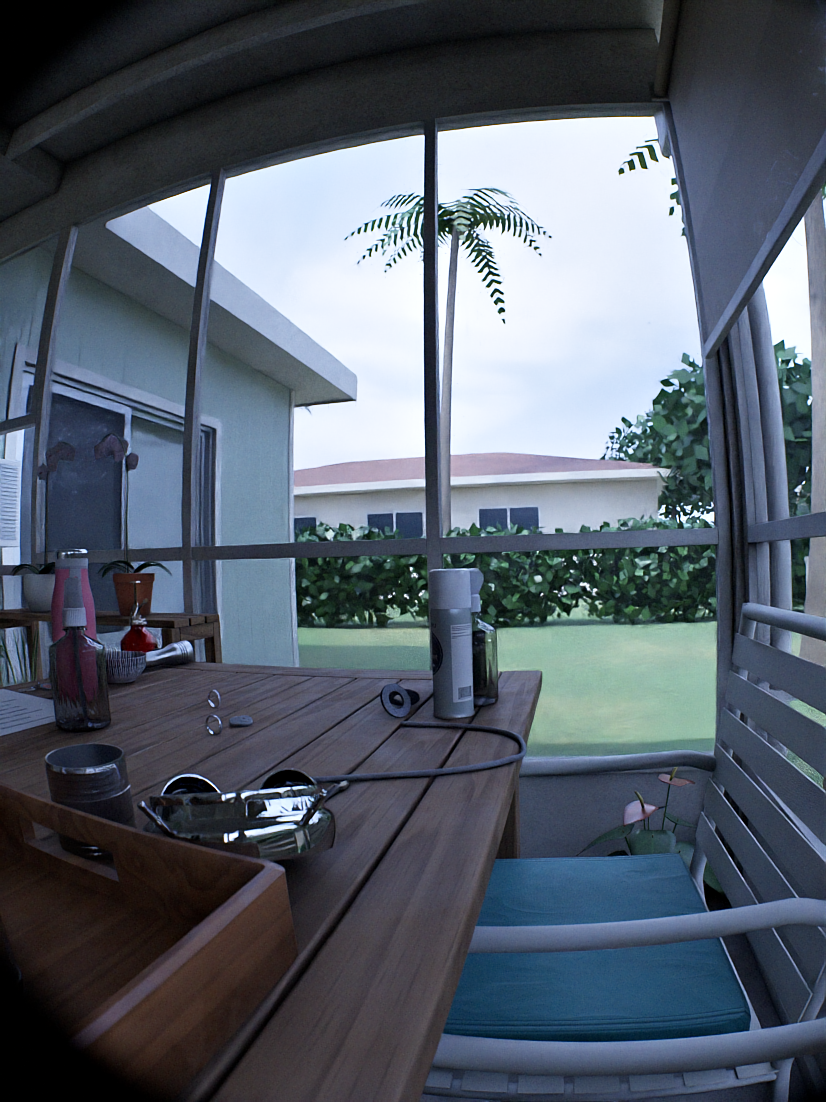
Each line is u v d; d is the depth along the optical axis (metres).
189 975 0.160
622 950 0.591
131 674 0.874
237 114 1.675
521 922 0.674
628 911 0.676
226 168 1.680
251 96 1.671
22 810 0.268
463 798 0.457
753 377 1.277
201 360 1.674
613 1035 0.450
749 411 1.334
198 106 1.709
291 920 0.236
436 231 1.561
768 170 0.784
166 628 1.359
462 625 0.717
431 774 0.509
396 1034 0.188
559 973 0.556
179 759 0.526
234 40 1.309
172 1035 0.141
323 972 0.228
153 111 1.669
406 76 1.580
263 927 0.212
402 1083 0.159
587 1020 0.470
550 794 1.476
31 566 1.538
